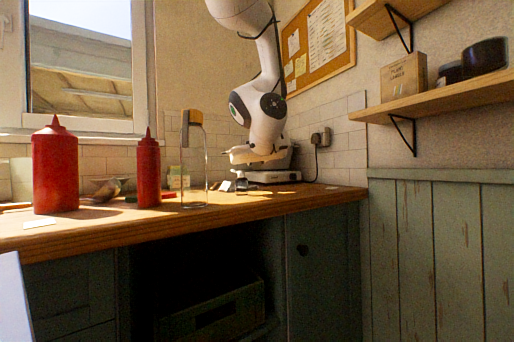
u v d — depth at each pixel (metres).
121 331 0.379
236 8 0.334
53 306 0.323
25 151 0.676
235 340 0.522
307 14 0.969
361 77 0.736
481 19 0.467
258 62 1.179
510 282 0.433
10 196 0.657
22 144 0.673
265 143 0.522
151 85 0.974
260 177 0.887
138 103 0.925
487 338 0.465
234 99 0.484
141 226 0.350
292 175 0.911
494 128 0.453
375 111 0.511
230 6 0.330
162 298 0.682
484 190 0.464
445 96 0.389
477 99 0.414
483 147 0.469
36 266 0.309
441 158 0.537
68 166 0.458
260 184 0.949
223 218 0.430
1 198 0.646
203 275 0.819
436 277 0.547
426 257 0.566
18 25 0.732
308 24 0.962
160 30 0.907
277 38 0.442
